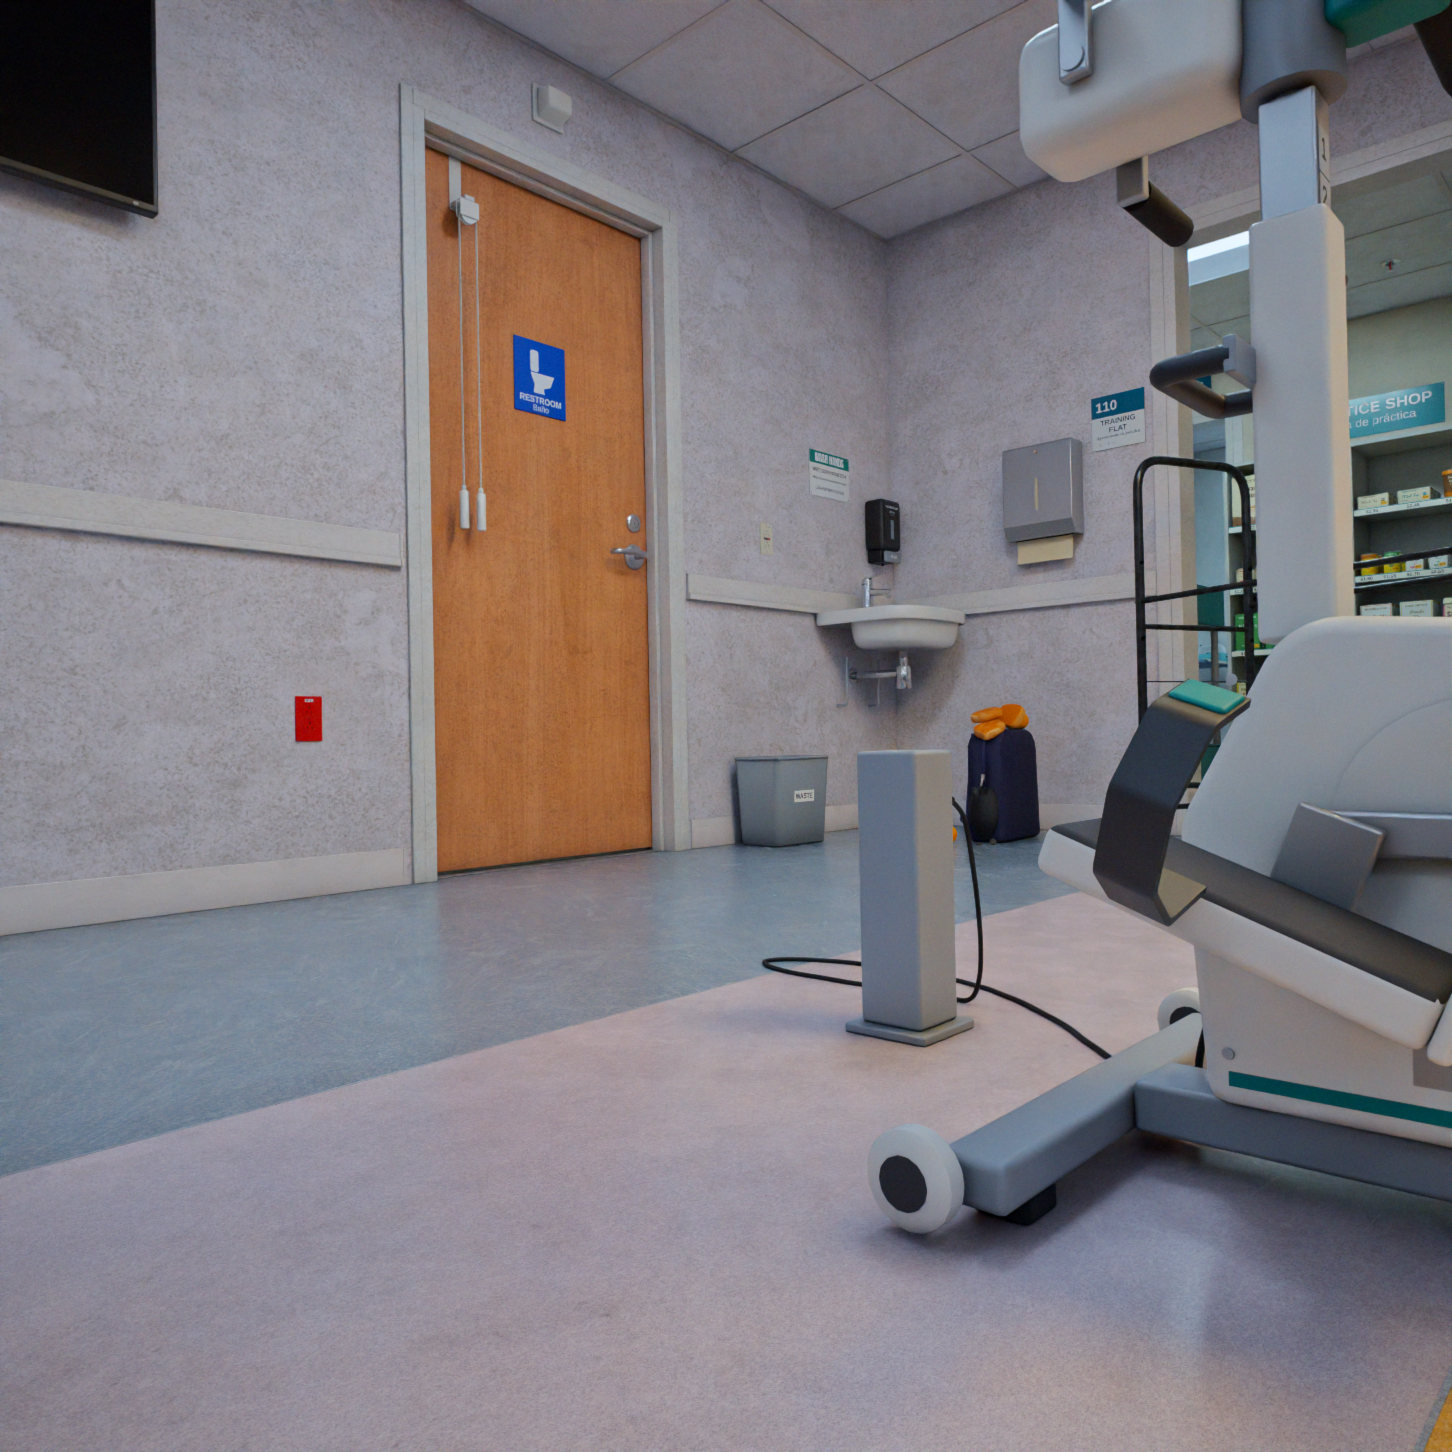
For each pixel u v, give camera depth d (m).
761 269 4.113
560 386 3.497
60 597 2.369
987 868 3.063
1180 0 0.927
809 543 4.290
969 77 3.551
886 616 4.065
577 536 3.541
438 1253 0.819
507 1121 1.100
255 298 2.697
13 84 2.254
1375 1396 0.621
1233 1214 0.857
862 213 4.461
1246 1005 0.884
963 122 3.812
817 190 4.267
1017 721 3.863
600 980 1.737
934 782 1.384
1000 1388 0.636
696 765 3.798
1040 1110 0.922
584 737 3.543
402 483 2.984
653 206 3.689
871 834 1.397
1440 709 0.790
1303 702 0.854
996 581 4.375
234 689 2.638
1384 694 0.817
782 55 3.417
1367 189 3.560
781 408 4.181
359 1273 0.790
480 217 3.292
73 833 2.377
